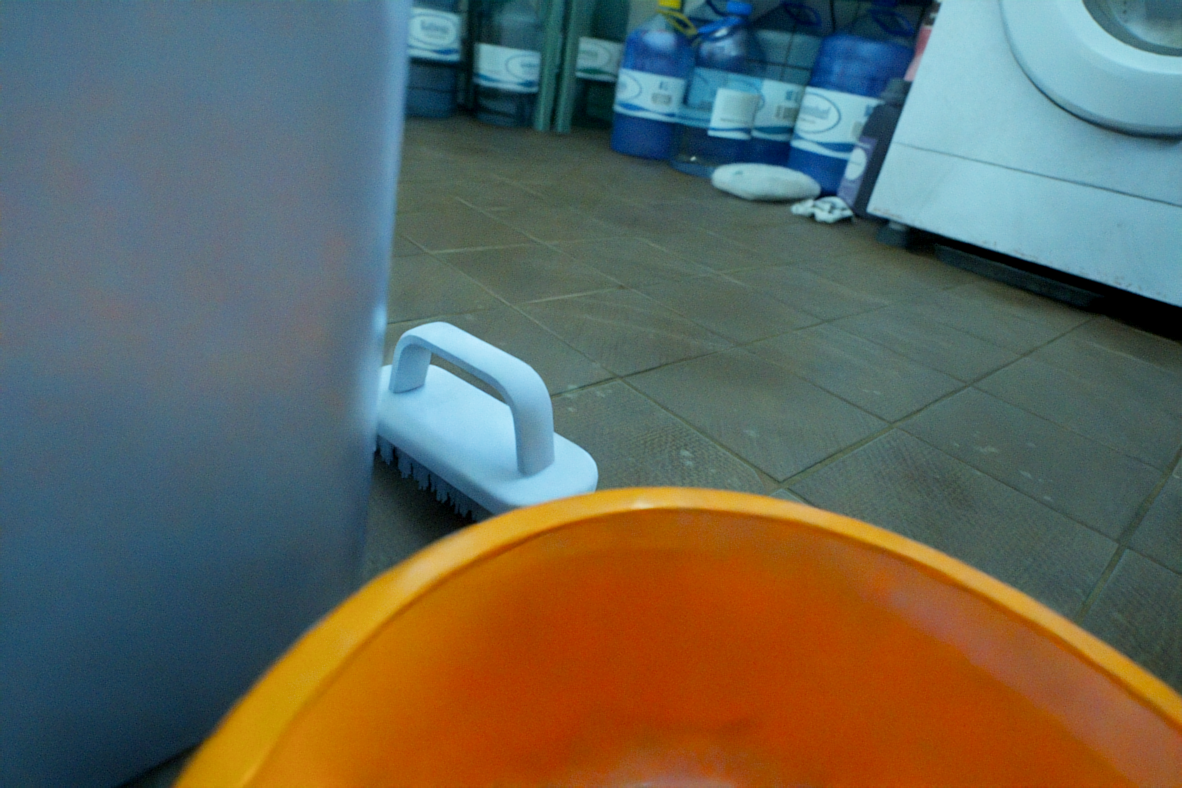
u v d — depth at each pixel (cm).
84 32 10.0
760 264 82.9
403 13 14.0
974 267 96.0
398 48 14.2
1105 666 16.5
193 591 17.1
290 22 11.8
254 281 13.9
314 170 13.5
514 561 17.6
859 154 120.9
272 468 16.8
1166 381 66.7
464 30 182.4
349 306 16.1
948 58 91.5
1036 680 17.7
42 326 11.6
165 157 11.6
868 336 64.9
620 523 19.3
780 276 79.4
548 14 153.8
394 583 15.3
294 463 17.2
